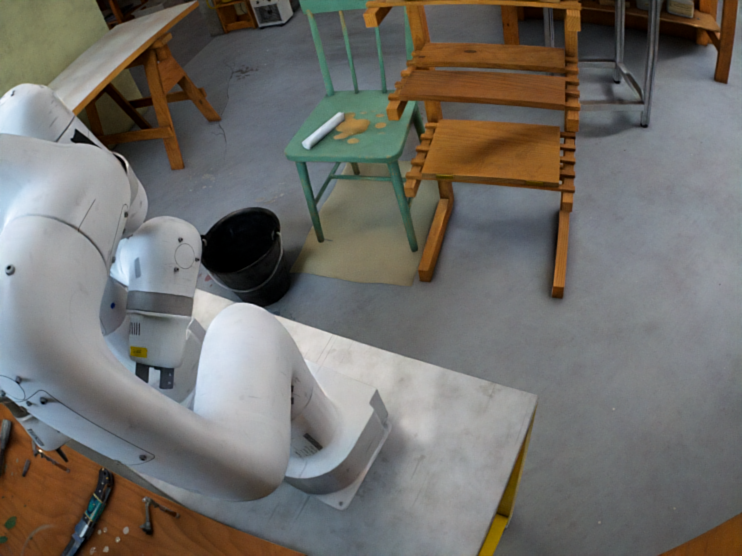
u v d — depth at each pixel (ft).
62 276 0.745
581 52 8.505
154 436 0.863
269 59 10.648
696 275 5.106
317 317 5.885
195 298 2.721
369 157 5.124
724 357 4.419
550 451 4.375
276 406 1.243
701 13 7.602
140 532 1.782
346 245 6.481
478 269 5.835
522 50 4.246
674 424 4.179
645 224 5.717
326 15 11.775
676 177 6.088
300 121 8.567
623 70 7.146
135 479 4.993
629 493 3.914
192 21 14.533
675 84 7.455
